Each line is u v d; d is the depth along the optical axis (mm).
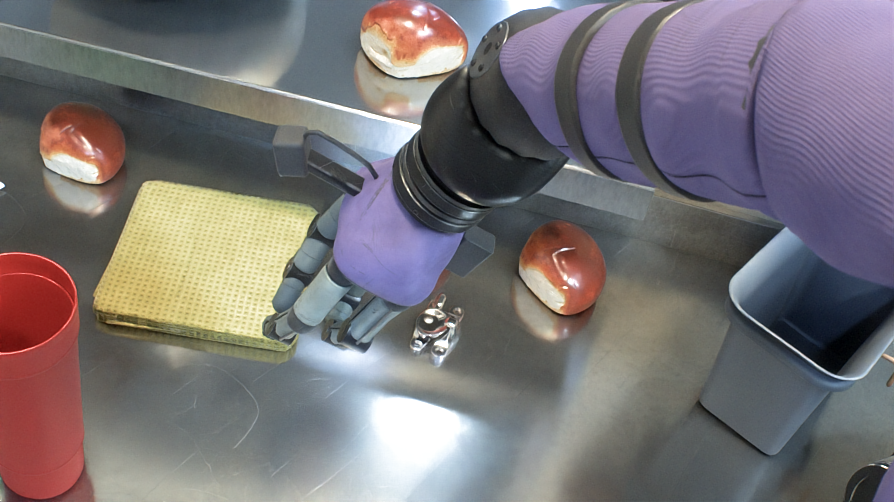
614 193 855
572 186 858
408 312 917
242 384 824
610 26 394
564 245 939
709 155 323
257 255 910
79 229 914
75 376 650
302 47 901
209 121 1048
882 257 236
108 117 968
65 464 690
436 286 947
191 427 784
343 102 853
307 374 845
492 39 496
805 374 774
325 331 661
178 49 866
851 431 907
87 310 847
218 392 813
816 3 278
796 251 892
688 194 368
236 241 918
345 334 624
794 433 893
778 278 884
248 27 910
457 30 891
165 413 788
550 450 833
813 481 856
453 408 847
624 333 947
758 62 292
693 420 884
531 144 493
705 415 891
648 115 349
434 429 828
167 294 857
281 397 822
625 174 404
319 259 664
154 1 915
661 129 340
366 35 892
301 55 892
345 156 1047
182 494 739
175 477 748
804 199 264
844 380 771
